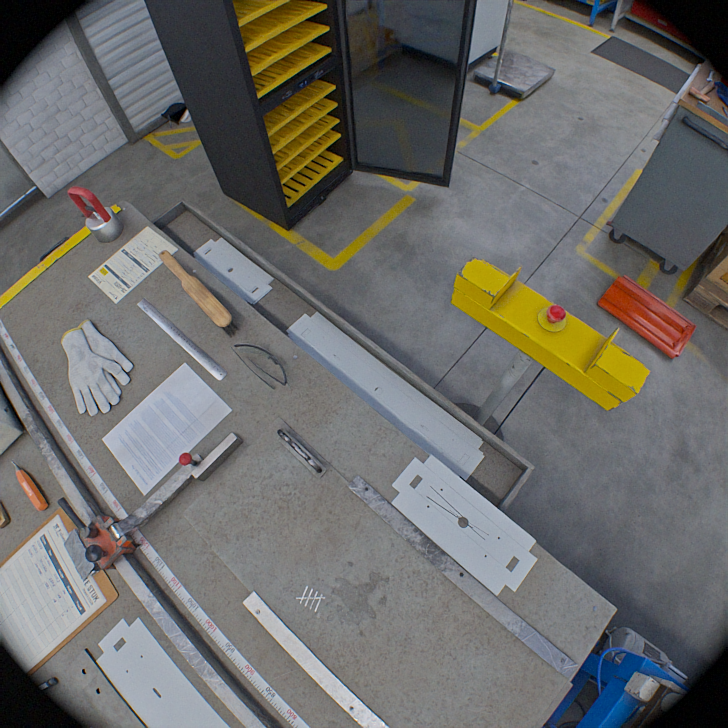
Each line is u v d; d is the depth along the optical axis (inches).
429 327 77.49
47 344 35.84
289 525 28.11
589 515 61.46
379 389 37.46
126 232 41.47
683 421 66.97
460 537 27.35
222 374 33.54
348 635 24.94
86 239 41.49
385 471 29.56
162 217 46.96
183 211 48.79
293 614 25.61
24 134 85.81
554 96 109.39
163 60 99.74
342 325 39.36
